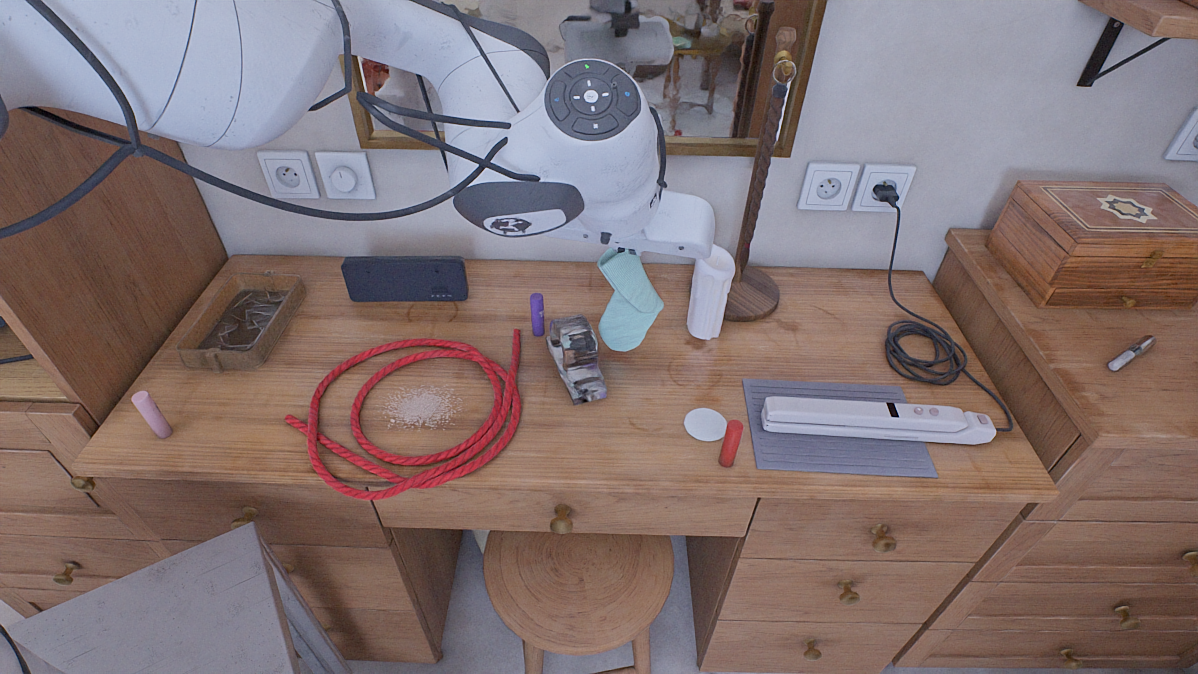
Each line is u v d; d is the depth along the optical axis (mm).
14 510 967
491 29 511
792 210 1045
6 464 876
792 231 1073
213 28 314
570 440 821
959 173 992
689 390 890
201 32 311
